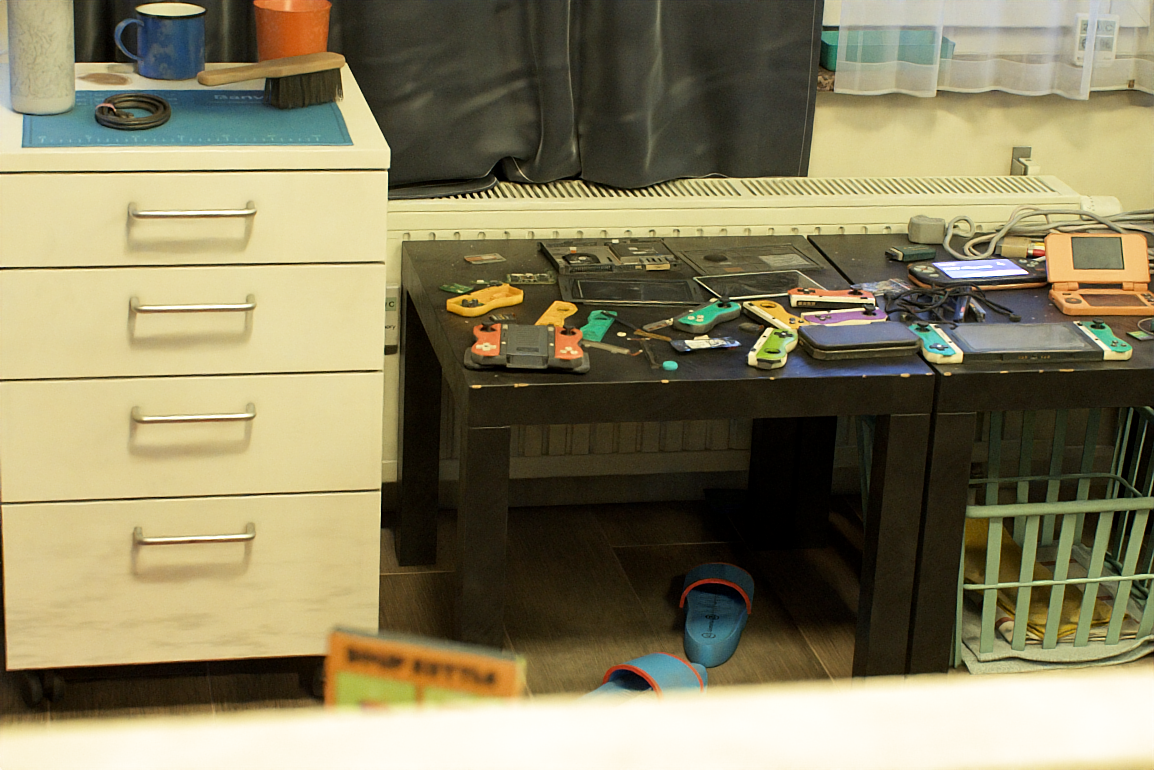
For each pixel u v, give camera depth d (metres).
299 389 2.845
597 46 3.335
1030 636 3.236
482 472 2.835
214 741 0.750
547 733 0.765
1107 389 2.962
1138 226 3.353
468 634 2.904
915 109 3.548
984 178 3.546
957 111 3.562
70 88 2.833
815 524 3.515
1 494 2.817
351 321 2.829
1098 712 0.795
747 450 3.515
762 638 3.254
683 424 3.483
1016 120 3.585
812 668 3.179
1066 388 2.950
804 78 3.441
